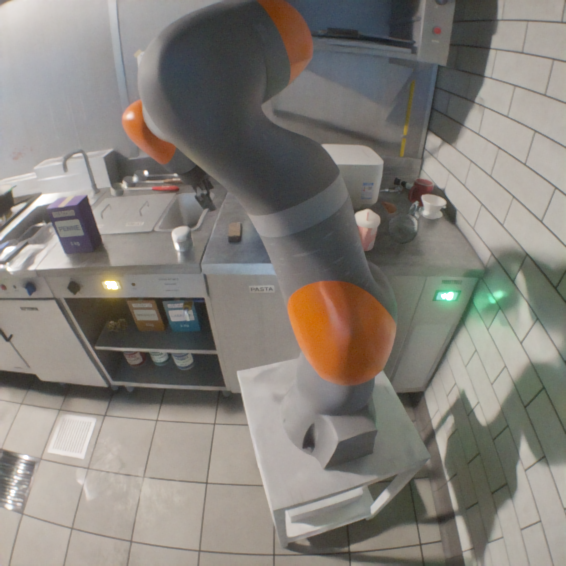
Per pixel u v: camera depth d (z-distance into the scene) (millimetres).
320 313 439
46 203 1347
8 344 1247
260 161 335
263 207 383
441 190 1344
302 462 719
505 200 889
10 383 1578
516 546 708
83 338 1251
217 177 362
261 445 747
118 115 1311
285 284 452
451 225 1206
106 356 1421
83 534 1065
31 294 1024
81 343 1254
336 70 1239
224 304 1101
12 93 1127
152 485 1279
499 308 950
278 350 1270
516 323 857
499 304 946
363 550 1120
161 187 1351
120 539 1083
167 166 695
